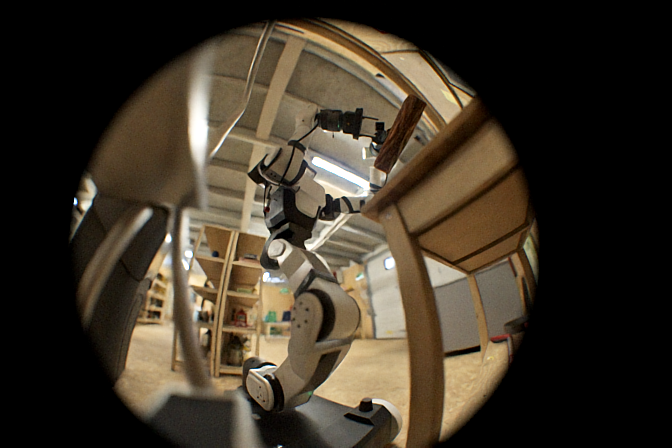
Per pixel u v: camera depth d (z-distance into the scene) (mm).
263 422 314
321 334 316
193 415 53
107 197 412
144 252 580
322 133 1614
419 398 140
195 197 151
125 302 453
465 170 147
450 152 166
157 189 129
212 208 2738
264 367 516
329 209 845
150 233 618
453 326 982
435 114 597
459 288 1050
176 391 74
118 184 102
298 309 355
